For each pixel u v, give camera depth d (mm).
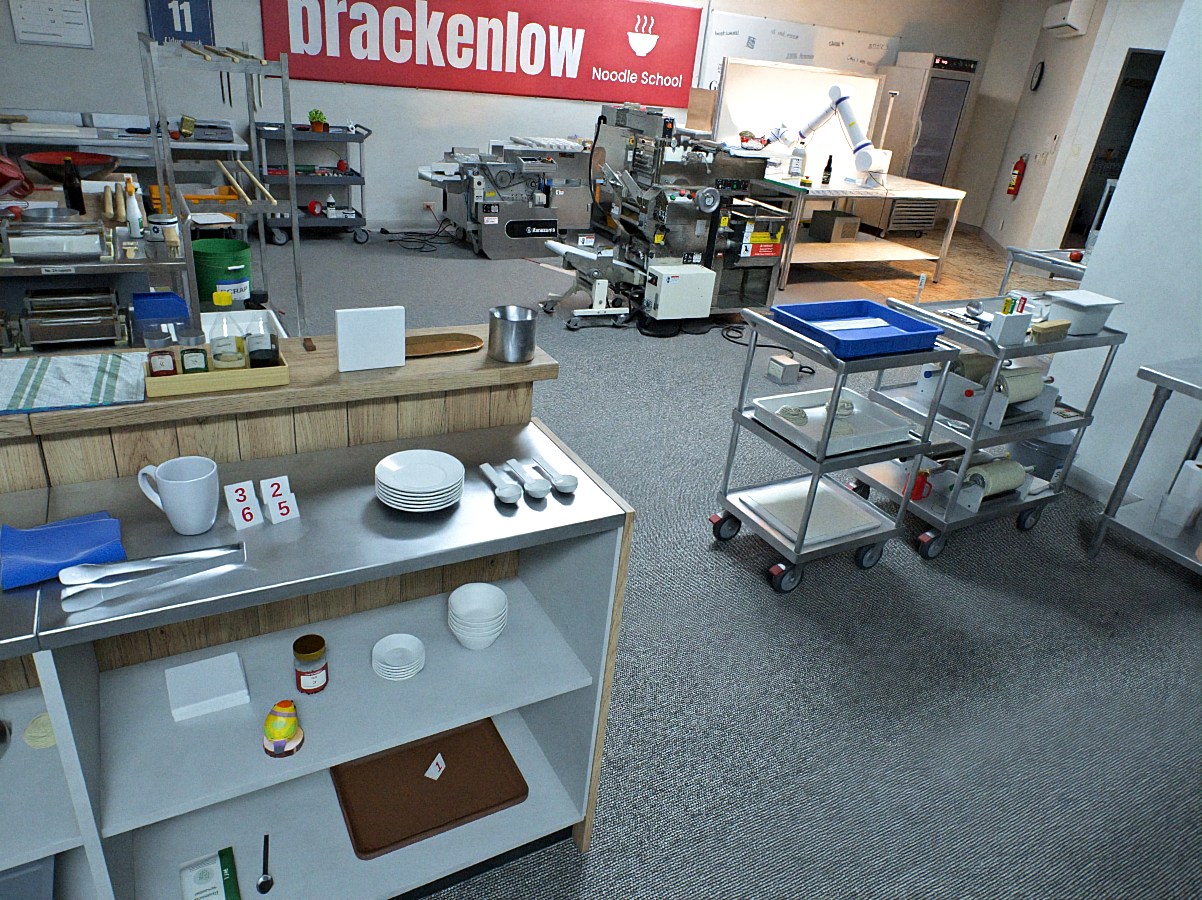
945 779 2113
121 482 1349
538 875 1757
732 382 4617
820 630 2630
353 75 6549
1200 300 3240
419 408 1583
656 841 1861
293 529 1273
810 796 2020
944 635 2670
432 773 1788
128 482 1351
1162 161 3291
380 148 6903
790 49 8431
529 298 5748
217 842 1624
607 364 4684
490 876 1744
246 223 6095
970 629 2714
